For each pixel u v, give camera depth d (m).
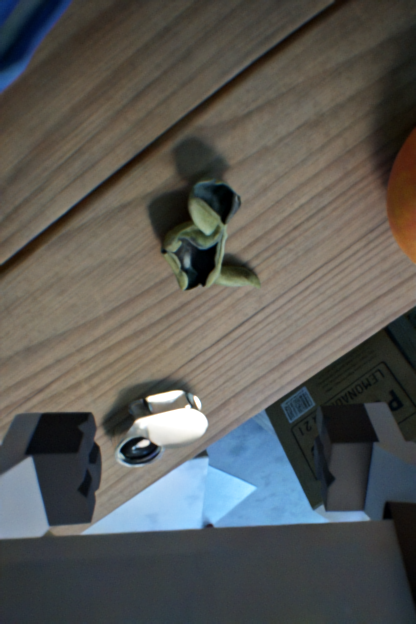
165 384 0.303
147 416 0.296
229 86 0.217
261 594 0.076
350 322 0.315
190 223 0.237
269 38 0.208
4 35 0.094
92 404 0.297
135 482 0.348
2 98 0.194
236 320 0.290
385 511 0.095
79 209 0.230
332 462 0.122
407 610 0.075
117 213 0.235
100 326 0.268
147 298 0.265
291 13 0.205
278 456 1.819
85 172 0.220
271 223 0.260
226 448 1.713
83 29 0.188
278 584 0.077
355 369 1.325
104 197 0.229
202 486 0.674
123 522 0.673
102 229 0.237
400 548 0.080
